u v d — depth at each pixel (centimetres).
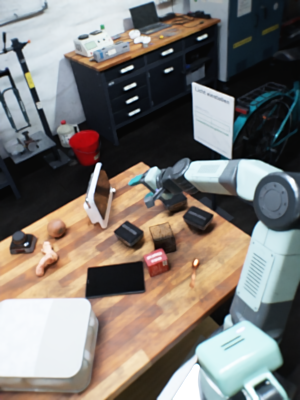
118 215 138.5
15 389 91.1
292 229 52.9
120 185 153.7
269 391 37.2
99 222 130.4
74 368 83.4
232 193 69.7
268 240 56.0
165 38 314.6
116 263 119.5
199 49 377.0
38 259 126.8
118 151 326.0
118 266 117.1
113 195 149.0
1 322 96.0
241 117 208.0
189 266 113.6
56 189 294.4
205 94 188.8
